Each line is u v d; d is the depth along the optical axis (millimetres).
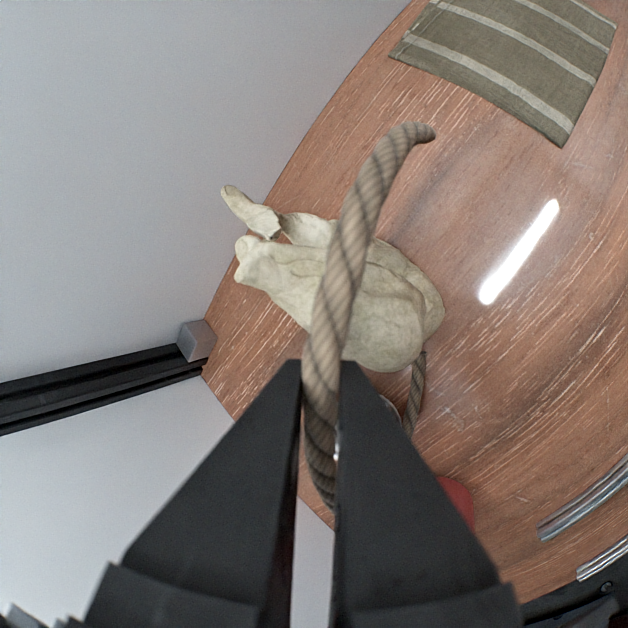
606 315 149
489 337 209
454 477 232
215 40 136
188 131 186
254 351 345
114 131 142
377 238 250
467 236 209
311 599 223
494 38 146
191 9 104
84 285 210
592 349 158
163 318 327
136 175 182
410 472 51
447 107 195
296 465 73
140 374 307
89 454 228
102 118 128
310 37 175
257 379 349
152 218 222
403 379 253
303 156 277
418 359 232
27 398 188
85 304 223
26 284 157
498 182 187
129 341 306
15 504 125
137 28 93
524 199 178
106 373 285
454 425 230
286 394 77
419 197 225
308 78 214
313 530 308
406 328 155
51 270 172
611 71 85
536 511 183
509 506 200
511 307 196
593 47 83
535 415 189
